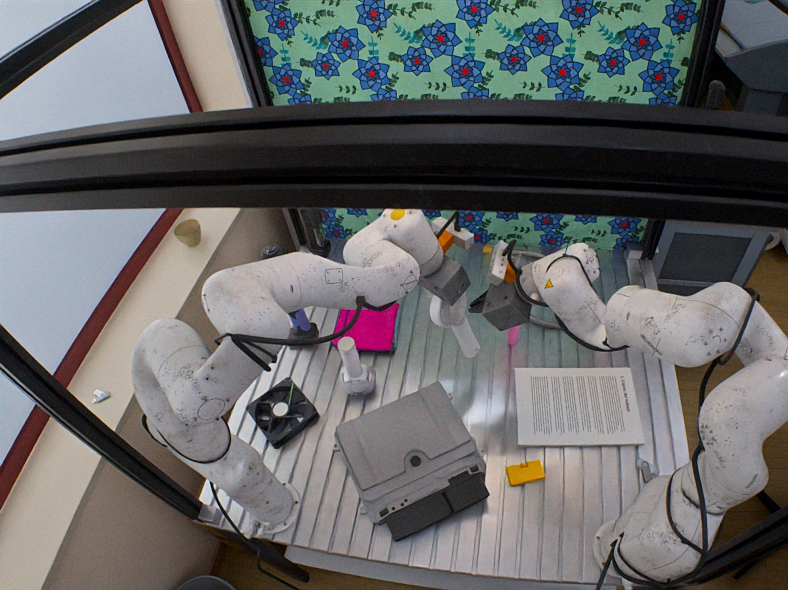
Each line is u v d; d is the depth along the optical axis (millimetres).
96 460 1144
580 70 1065
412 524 937
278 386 1231
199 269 1602
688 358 522
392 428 1048
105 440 746
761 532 596
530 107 214
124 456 792
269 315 594
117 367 1353
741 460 441
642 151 186
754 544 601
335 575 1695
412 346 1304
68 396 658
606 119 205
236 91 1816
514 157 202
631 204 207
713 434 465
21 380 571
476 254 1509
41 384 616
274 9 1082
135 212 1613
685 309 533
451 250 1534
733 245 1599
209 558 1688
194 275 1585
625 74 1046
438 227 939
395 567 1494
